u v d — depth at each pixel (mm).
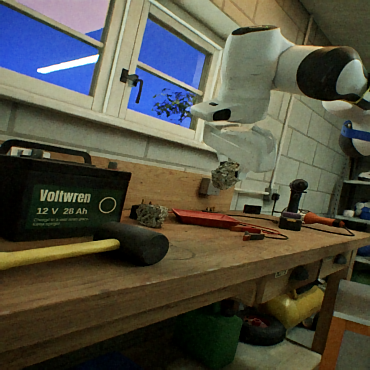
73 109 870
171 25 1337
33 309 266
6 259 316
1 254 320
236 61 496
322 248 827
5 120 794
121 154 1074
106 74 1156
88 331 407
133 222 801
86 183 539
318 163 2449
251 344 1366
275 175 1897
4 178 496
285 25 1707
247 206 1597
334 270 1179
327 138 2497
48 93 1017
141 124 1317
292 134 2018
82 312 303
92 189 550
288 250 698
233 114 536
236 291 682
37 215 481
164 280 384
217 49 1582
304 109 2080
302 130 2118
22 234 469
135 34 1190
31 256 338
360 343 1942
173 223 881
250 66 493
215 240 700
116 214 605
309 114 2154
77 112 880
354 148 816
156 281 374
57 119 890
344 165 2768
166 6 1272
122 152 1075
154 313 496
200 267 459
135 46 1199
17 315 257
